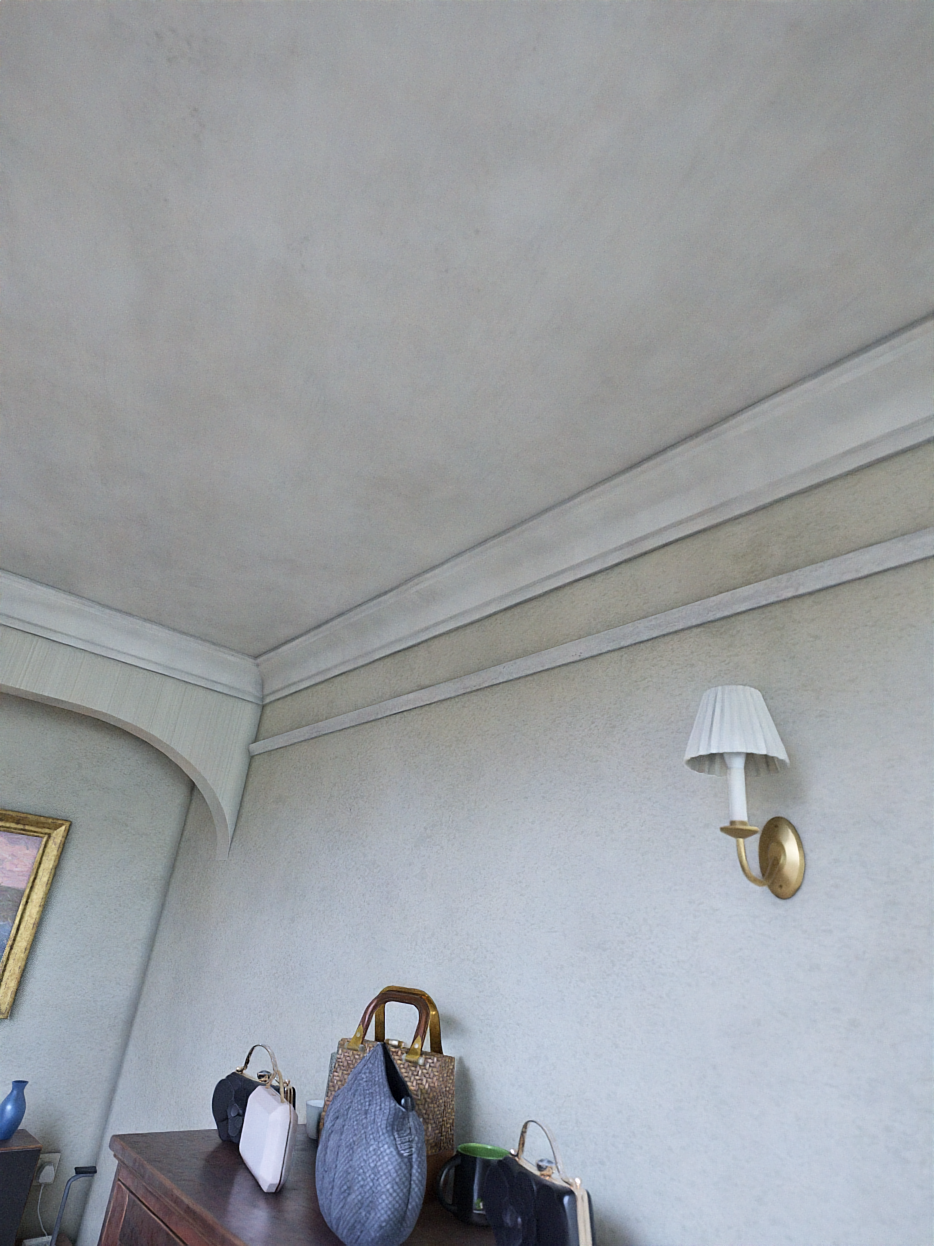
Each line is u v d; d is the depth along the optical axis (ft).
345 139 2.997
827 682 3.638
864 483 3.865
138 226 3.470
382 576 6.505
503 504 5.289
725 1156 3.230
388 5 2.553
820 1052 3.090
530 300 3.636
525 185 3.099
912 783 3.184
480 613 6.094
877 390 3.761
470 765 5.558
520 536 5.528
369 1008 4.528
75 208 3.415
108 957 8.759
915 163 2.857
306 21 2.623
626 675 4.672
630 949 3.957
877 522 3.732
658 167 2.974
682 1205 3.295
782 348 3.750
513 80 2.732
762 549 4.213
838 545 3.854
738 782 3.368
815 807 3.467
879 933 3.078
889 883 3.116
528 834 4.840
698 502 4.578
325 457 4.987
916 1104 2.781
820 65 2.587
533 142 2.933
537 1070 4.139
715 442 4.336
